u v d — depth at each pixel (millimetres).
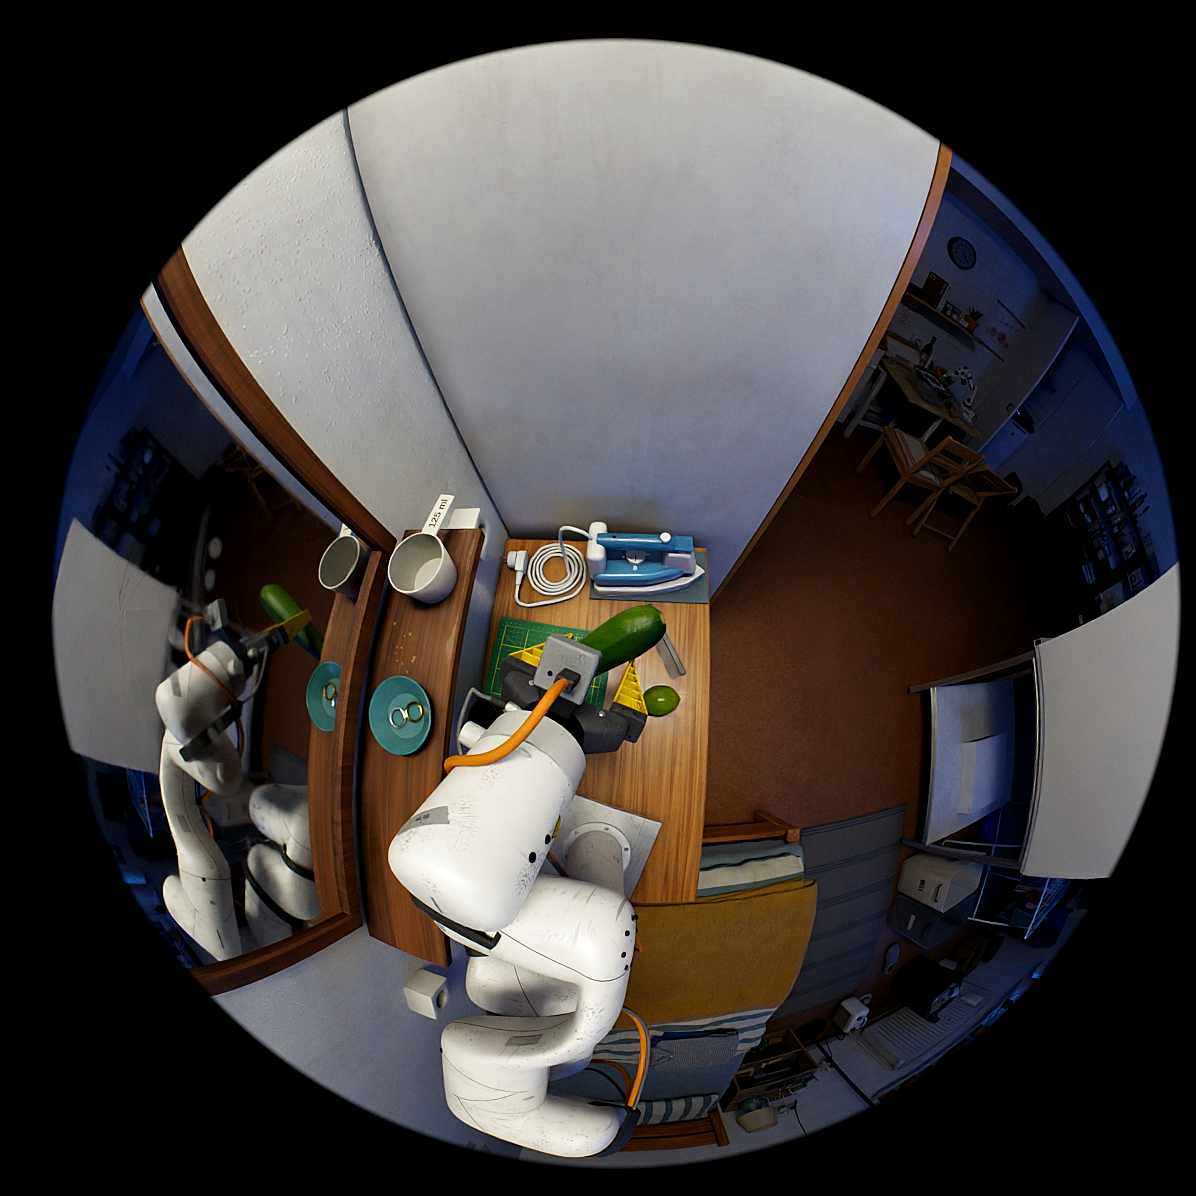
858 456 1995
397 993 193
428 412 395
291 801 175
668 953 620
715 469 544
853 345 274
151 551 63
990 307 656
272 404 139
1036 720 550
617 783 596
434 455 436
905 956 794
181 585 93
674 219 182
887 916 972
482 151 92
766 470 527
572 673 213
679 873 530
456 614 351
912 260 133
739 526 700
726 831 1036
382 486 332
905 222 92
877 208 95
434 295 253
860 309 225
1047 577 1347
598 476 587
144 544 56
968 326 881
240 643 149
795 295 238
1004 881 783
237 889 75
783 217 153
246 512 147
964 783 999
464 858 115
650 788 592
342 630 275
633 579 657
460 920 111
